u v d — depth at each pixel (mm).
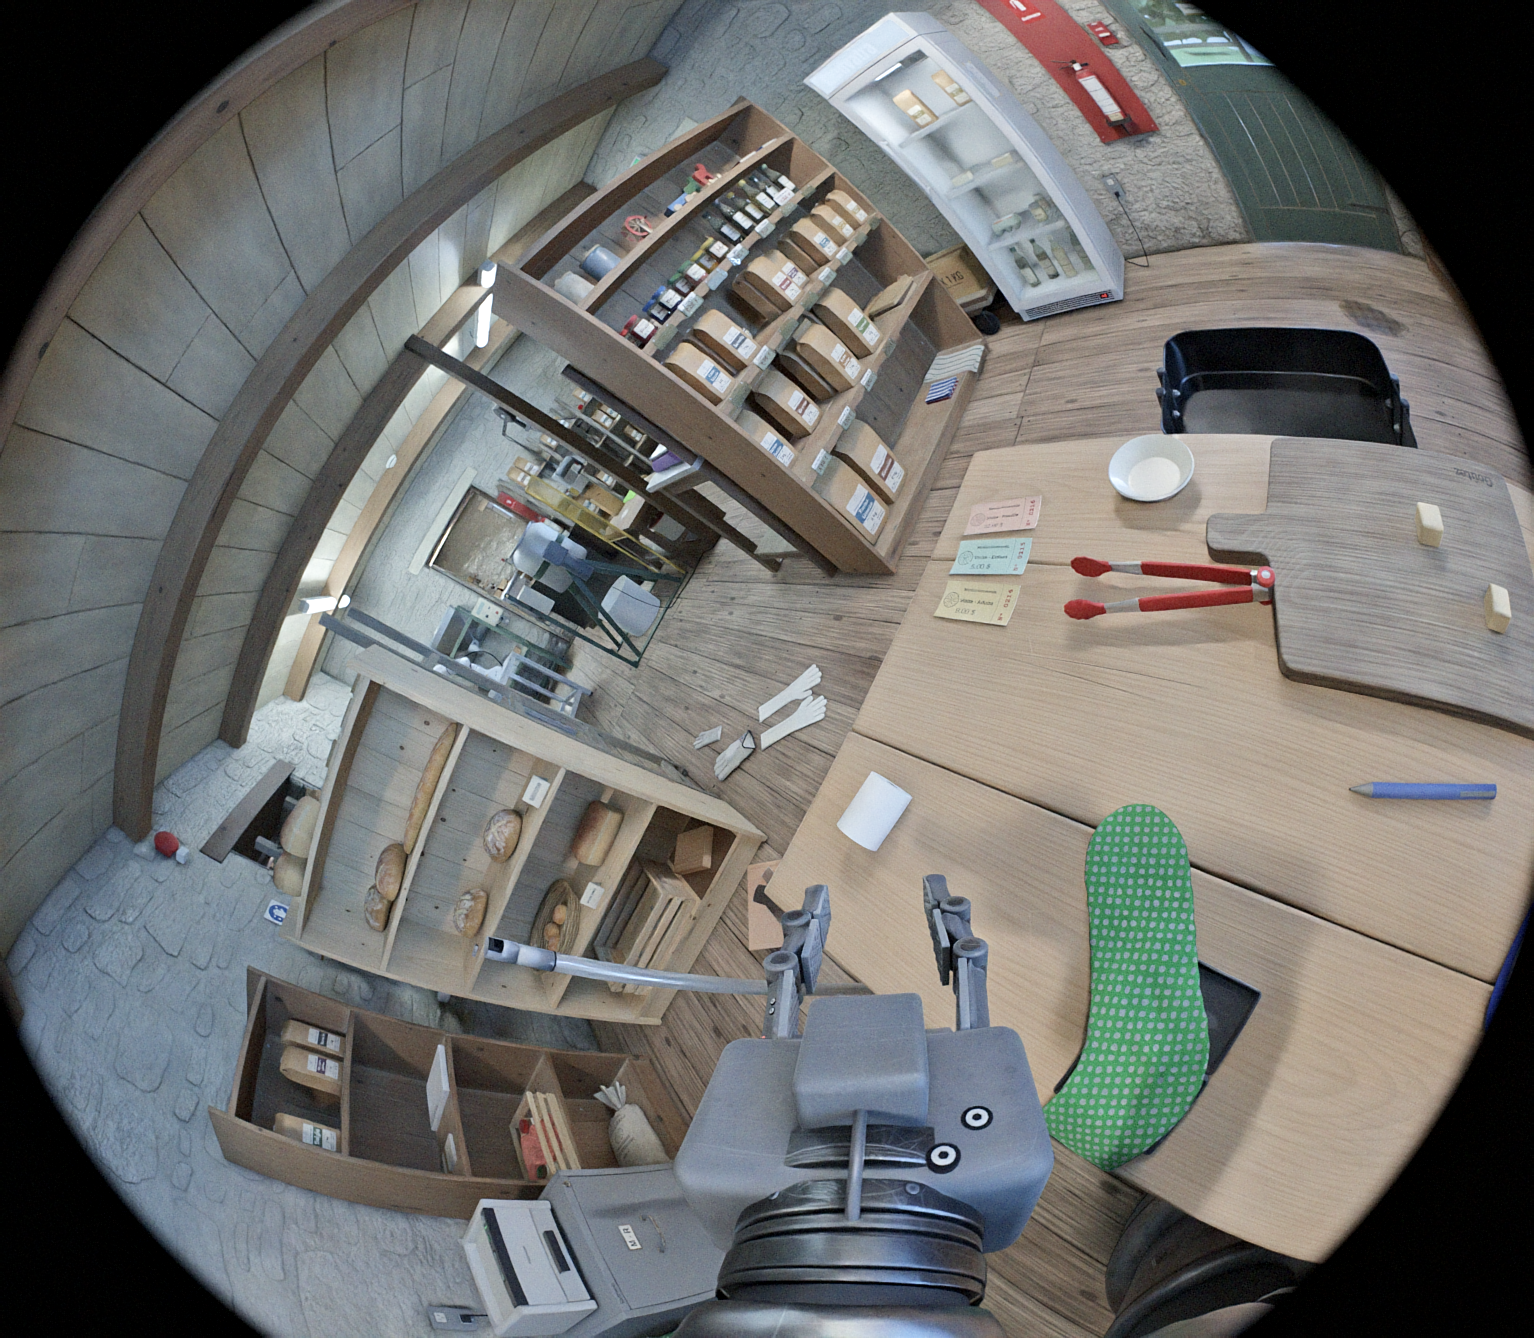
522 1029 1861
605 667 4382
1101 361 1466
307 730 3086
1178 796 247
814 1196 68
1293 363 327
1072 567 370
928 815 403
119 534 616
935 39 610
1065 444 437
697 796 1960
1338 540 167
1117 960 227
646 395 1497
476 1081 1328
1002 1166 65
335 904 1281
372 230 1029
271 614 2180
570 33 644
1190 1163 110
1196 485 299
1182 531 303
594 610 5042
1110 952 235
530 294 1103
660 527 3715
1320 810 158
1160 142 654
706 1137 91
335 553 3269
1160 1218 279
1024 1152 66
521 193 1885
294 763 2568
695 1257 650
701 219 1496
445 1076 1085
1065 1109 190
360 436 2265
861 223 1559
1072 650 358
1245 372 424
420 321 2175
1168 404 488
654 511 3507
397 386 2303
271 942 1262
